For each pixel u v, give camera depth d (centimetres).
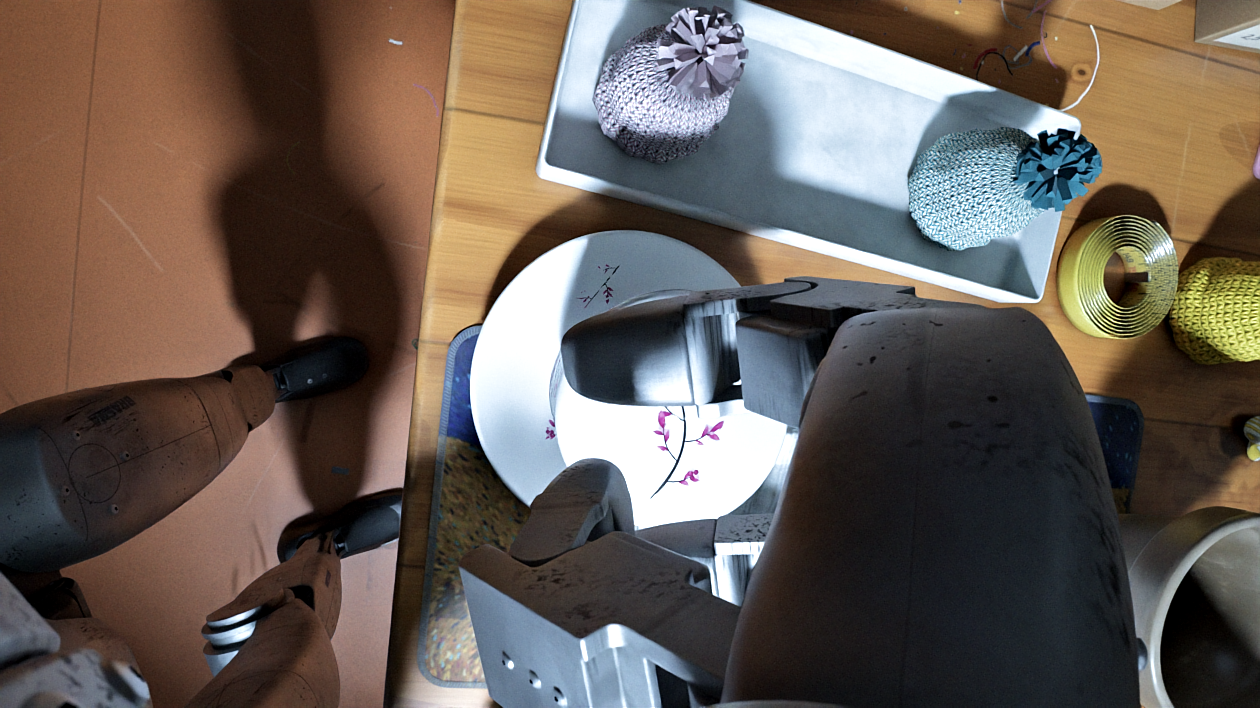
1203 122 44.1
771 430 28.0
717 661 9.0
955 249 39.4
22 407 40.8
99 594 103.0
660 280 36.9
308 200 104.5
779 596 7.7
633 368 16.7
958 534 7.3
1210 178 44.5
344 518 105.4
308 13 102.4
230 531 105.9
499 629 11.8
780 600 7.6
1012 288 41.3
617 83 32.5
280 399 101.6
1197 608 41.1
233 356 104.1
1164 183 43.8
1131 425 44.6
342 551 104.0
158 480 45.6
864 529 7.7
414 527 36.4
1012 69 41.1
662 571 11.2
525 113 35.9
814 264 39.6
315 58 103.1
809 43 37.3
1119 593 7.2
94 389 44.9
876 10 39.1
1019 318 10.6
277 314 104.9
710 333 16.6
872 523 7.7
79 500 39.6
